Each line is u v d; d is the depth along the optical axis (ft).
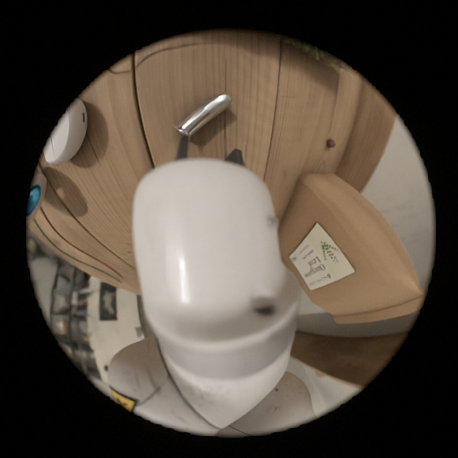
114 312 1.330
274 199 0.637
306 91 0.166
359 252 0.295
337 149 0.455
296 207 0.640
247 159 0.384
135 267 0.582
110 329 0.919
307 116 0.267
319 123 0.297
